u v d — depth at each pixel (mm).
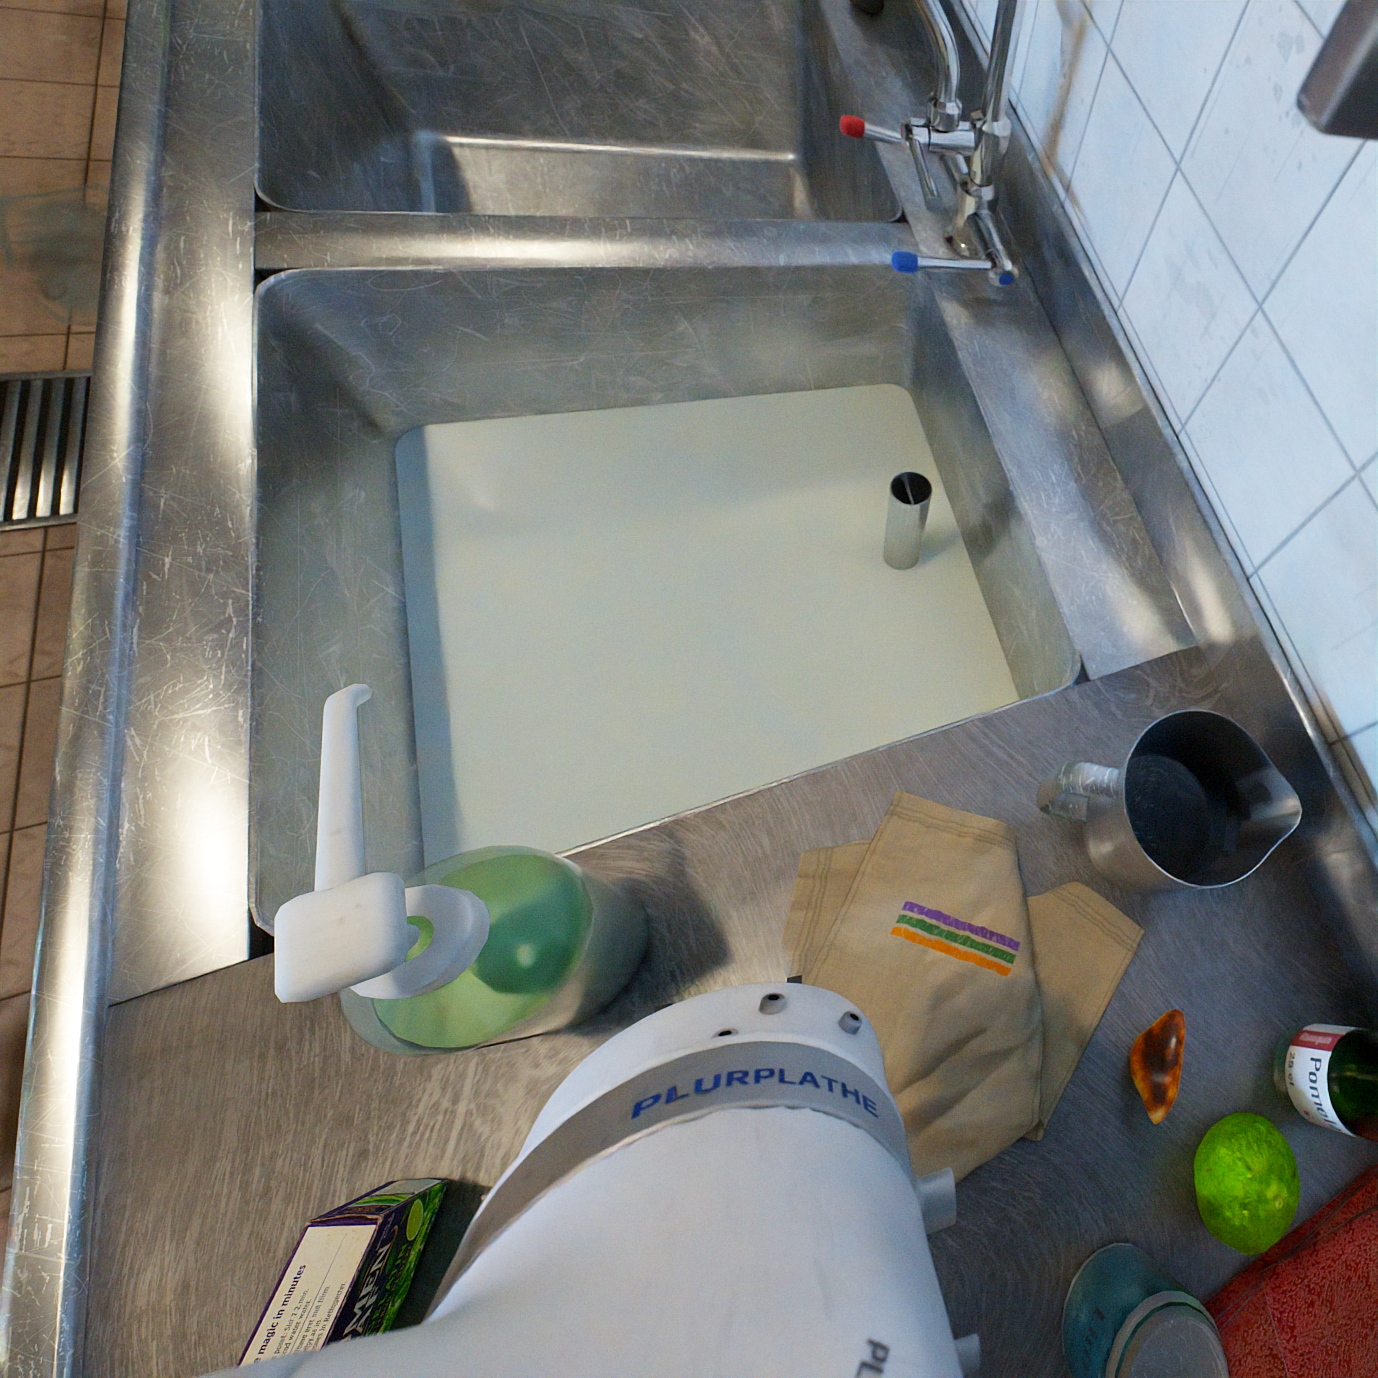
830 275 762
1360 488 500
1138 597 698
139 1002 369
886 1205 121
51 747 1000
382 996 263
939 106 676
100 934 371
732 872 482
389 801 544
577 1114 133
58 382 1188
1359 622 527
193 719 424
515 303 651
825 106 1023
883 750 552
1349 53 80
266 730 437
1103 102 672
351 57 834
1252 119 515
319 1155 367
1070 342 797
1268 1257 485
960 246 819
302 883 435
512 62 949
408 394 683
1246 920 590
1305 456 540
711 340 770
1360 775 560
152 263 524
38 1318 314
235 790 416
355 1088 381
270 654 457
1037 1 738
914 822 531
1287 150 493
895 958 482
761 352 811
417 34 889
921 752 561
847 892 498
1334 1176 527
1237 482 617
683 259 691
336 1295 306
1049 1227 456
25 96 1377
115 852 388
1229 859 533
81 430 1171
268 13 664
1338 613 544
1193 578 680
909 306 834
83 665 412
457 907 280
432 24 887
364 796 515
